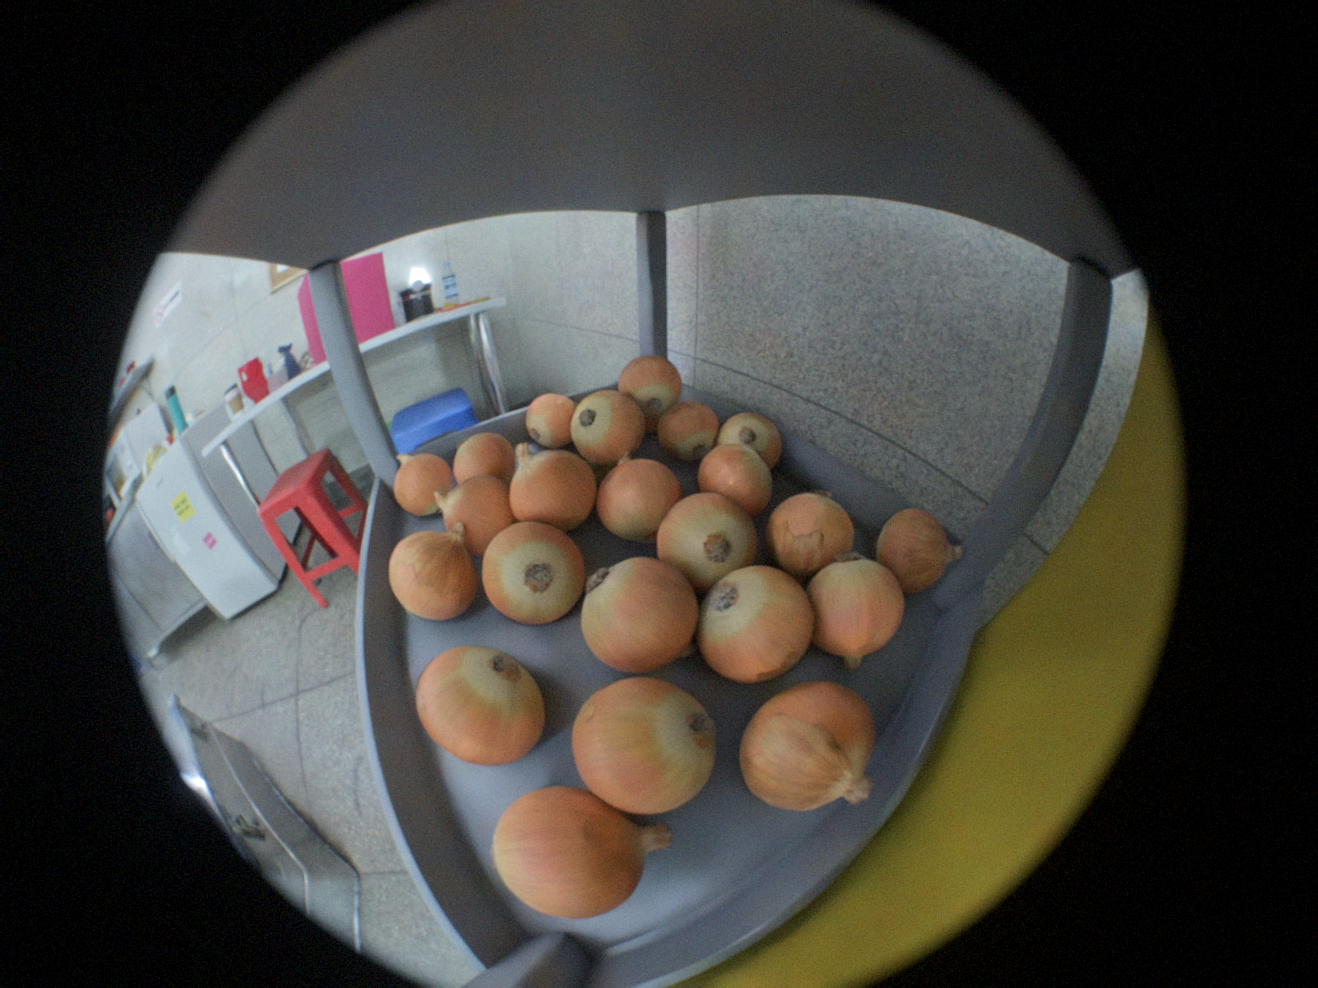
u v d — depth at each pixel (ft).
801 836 0.281
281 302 1.694
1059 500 0.339
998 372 0.453
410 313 2.429
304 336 2.292
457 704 0.341
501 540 0.620
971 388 0.558
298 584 2.373
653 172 0.546
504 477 1.031
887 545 0.664
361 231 0.392
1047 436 0.260
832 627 0.502
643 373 1.039
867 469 1.022
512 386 5.118
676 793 0.288
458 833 0.273
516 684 0.428
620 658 0.493
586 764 0.318
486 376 4.475
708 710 0.537
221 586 1.257
